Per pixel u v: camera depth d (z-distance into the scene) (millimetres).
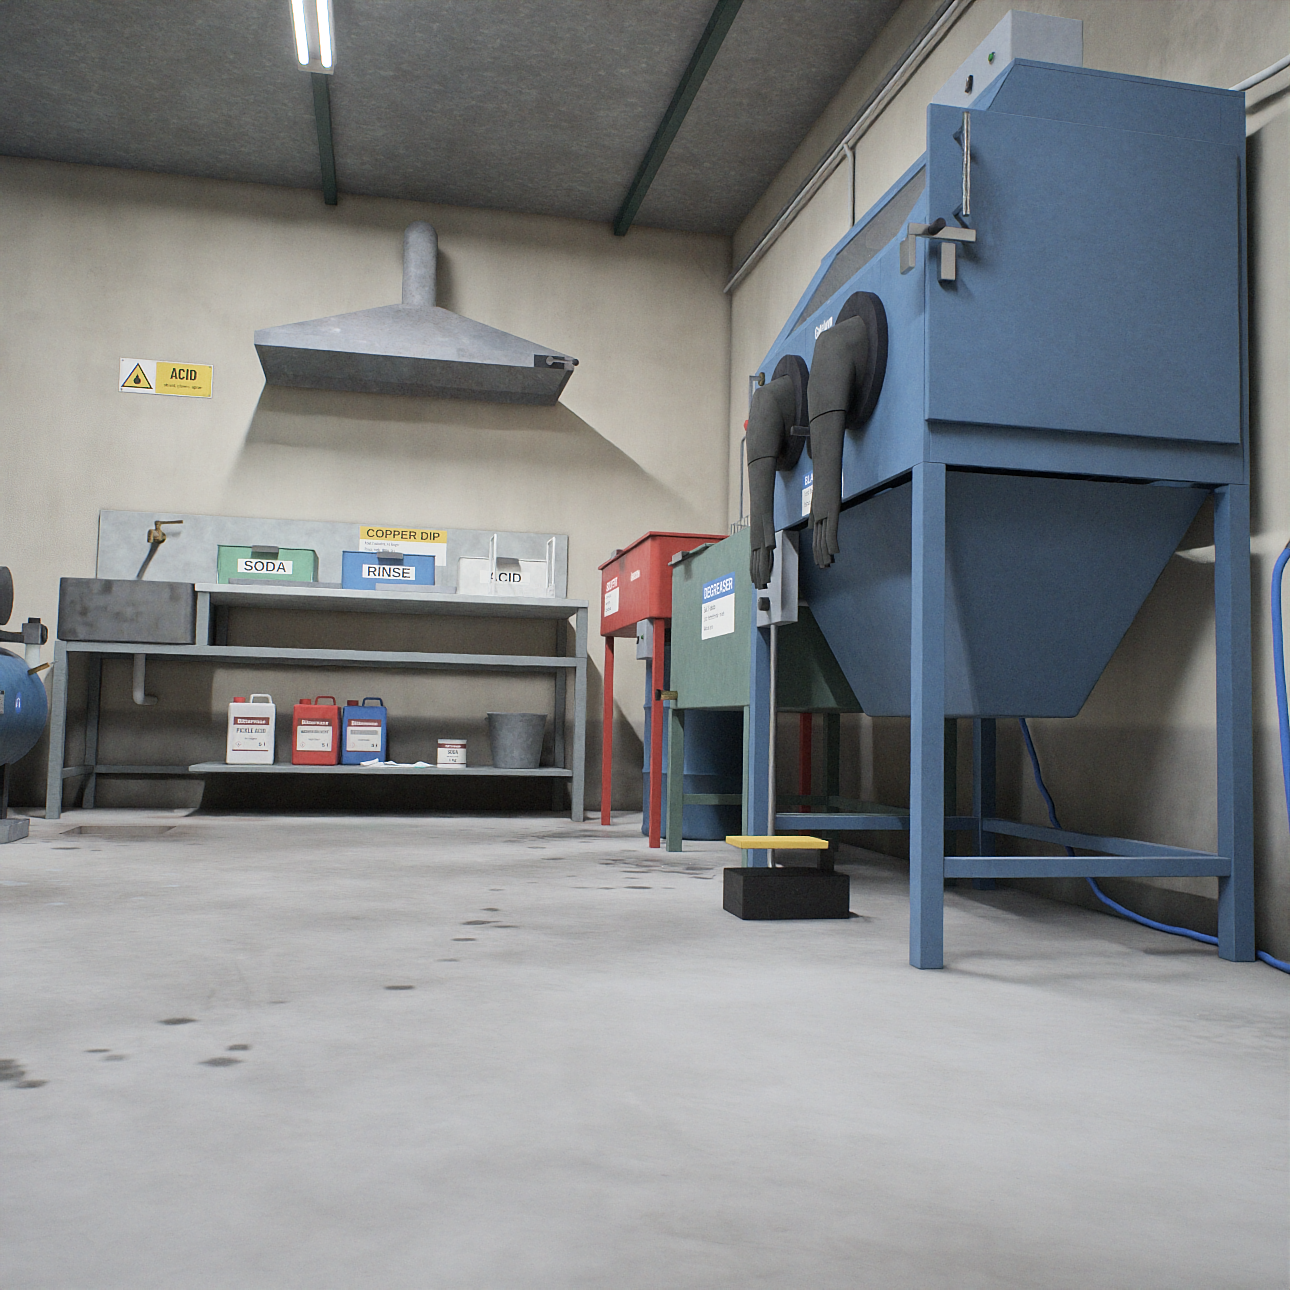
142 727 4817
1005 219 1954
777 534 2615
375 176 4950
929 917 1872
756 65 4060
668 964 1863
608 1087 1224
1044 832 2566
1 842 3372
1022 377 1943
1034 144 1973
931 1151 1057
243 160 4833
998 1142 1084
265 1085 1206
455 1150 1035
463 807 5065
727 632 3002
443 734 5065
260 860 3107
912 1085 1253
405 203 5162
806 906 2332
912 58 3503
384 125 4524
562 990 1665
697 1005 1593
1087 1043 1439
